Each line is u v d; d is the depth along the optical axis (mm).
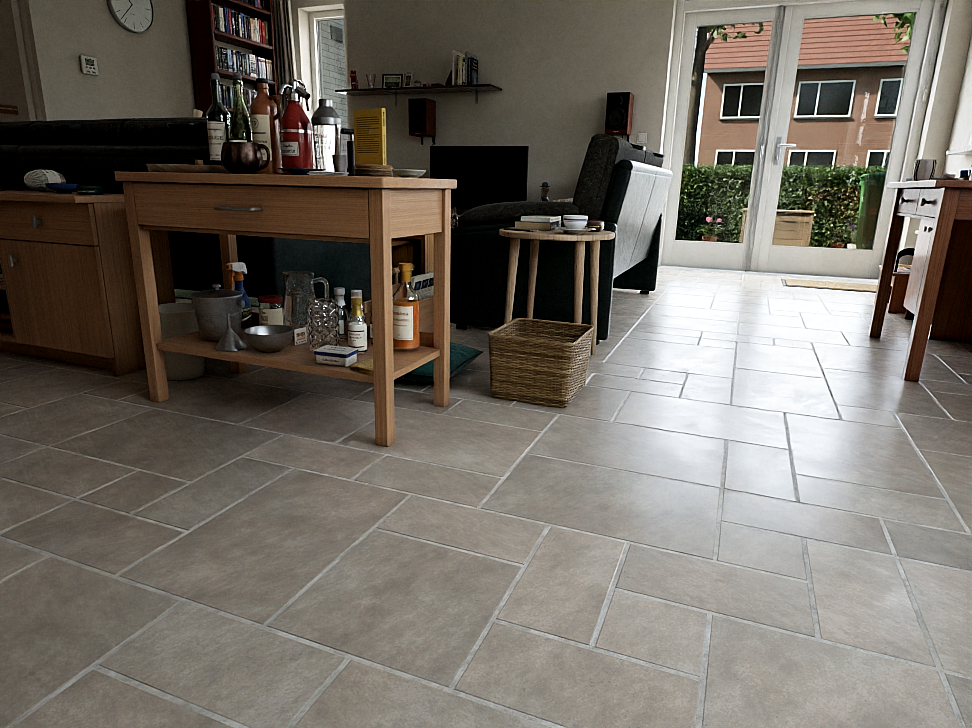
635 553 1234
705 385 2305
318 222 1610
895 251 3011
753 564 1207
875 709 874
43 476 1491
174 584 1107
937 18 4584
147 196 1806
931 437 1861
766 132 5218
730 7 5050
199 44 5540
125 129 2459
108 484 1462
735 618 1055
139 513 1338
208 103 5656
